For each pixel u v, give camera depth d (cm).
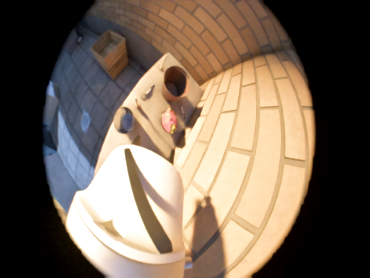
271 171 6.8
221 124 25.0
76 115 47.6
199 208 16.2
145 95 35.7
